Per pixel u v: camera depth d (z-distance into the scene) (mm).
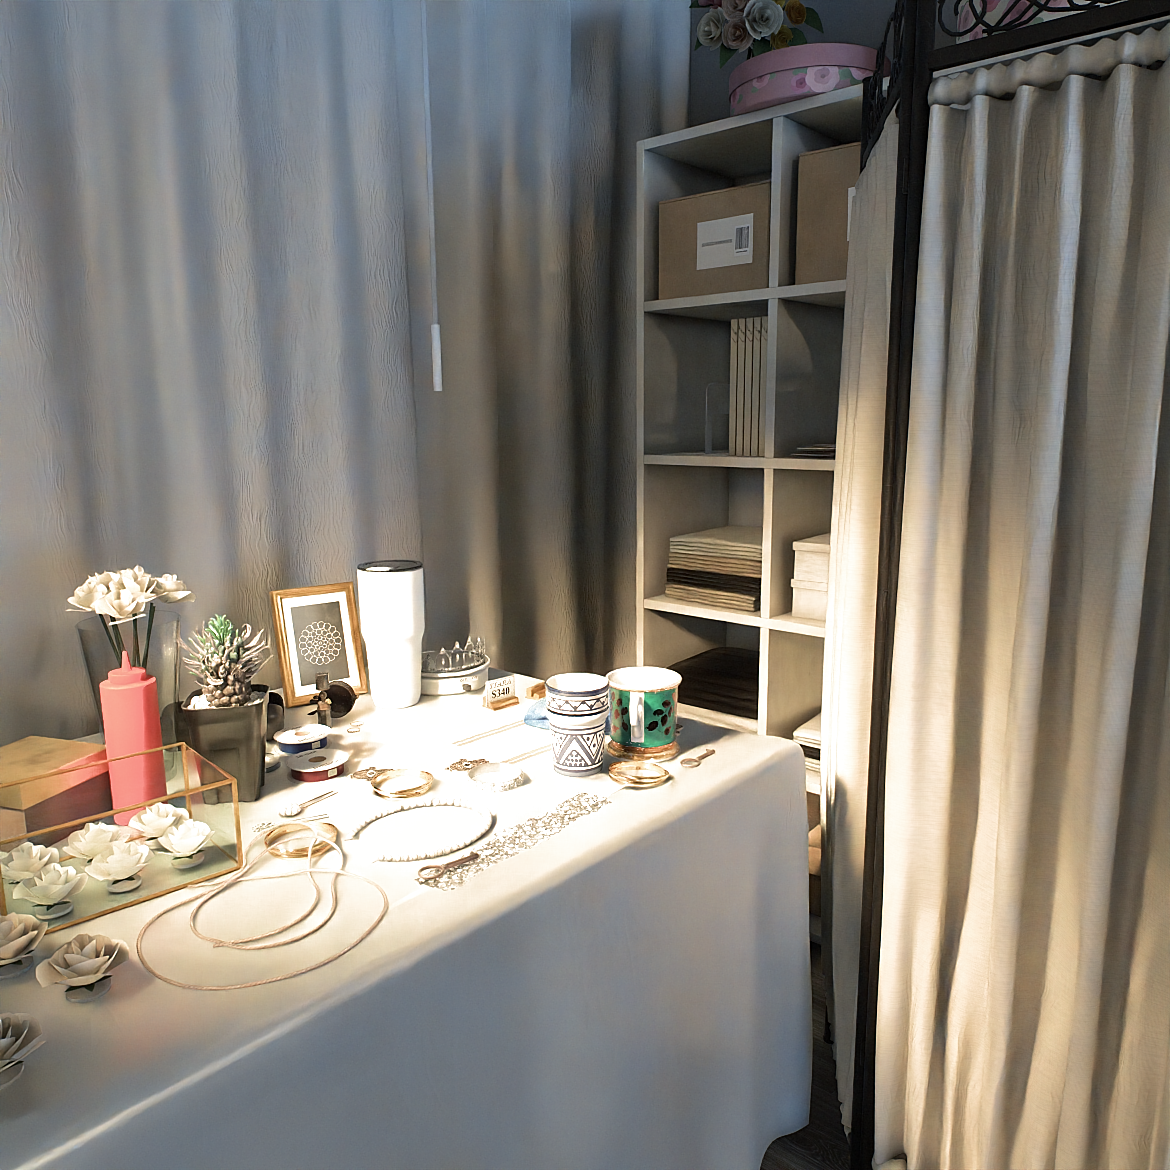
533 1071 904
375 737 1282
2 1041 611
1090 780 1026
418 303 1959
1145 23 1431
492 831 989
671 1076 1097
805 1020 1332
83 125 1376
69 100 1359
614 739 1199
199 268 1464
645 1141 1067
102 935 736
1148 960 1061
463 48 1883
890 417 1156
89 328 1419
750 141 2026
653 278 2158
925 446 1101
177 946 780
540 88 2071
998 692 1146
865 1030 1307
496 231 2117
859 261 1366
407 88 1884
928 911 1197
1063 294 986
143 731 999
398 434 1805
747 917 1178
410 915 818
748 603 2116
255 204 1517
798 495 2073
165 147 1398
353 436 1718
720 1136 1202
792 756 1223
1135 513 968
